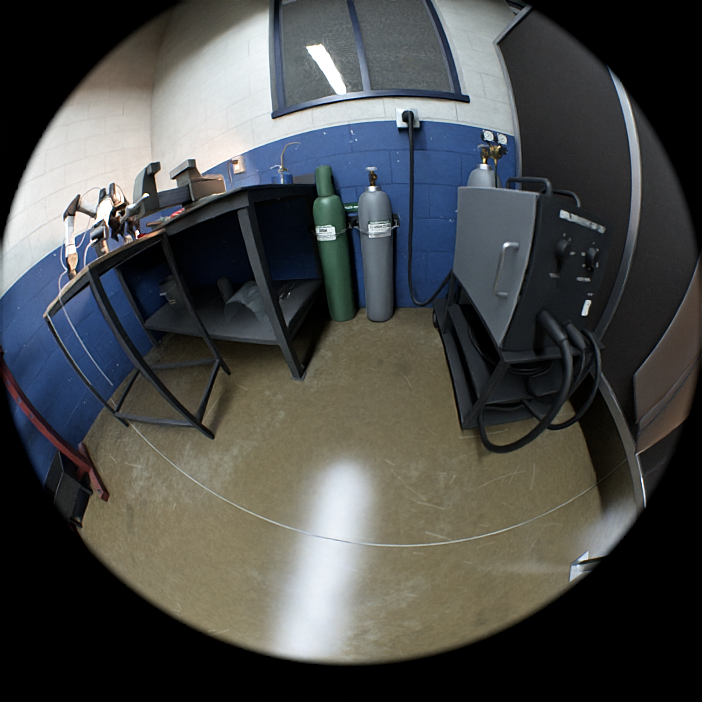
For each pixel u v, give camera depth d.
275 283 1.370
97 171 0.403
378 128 0.801
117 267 0.837
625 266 0.199
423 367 0.939
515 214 0.281
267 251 1.327
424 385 0.849
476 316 0.745
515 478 0.393
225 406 0.817
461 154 0.792
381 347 1.096
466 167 0.827
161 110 0.614
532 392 0.395
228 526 0.343
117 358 0.868
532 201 0.219
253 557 0.258
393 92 0.641
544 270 0.260
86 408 0.455
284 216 1.171
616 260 0.242
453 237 1.074
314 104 0.732
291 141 0.892
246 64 0.518
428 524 0.362
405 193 0.992
